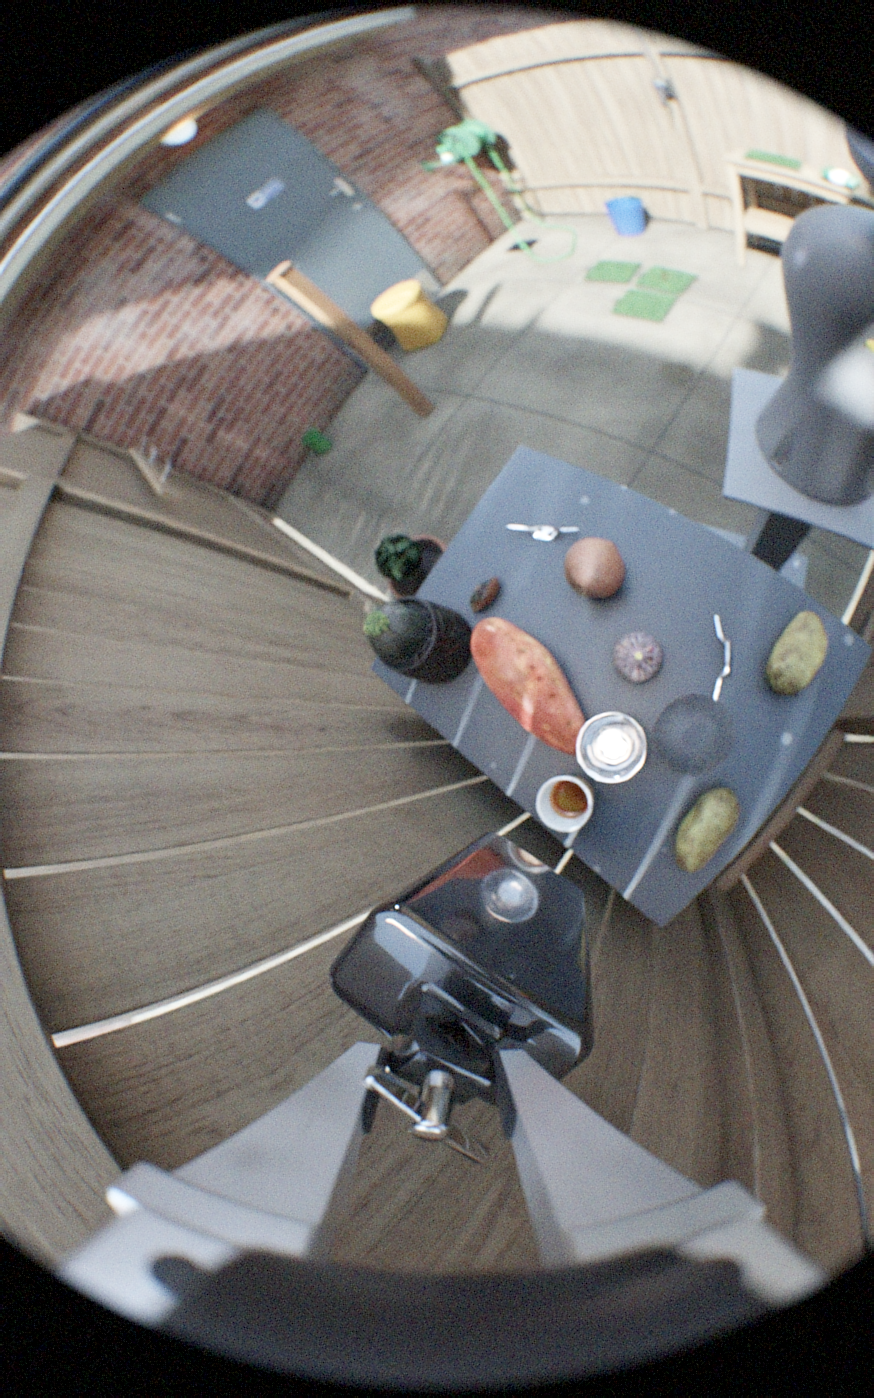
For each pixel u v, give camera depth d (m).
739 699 0.376
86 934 0.133
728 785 0.375
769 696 0.357
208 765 0.321
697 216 0.871
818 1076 0.164
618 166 0.745
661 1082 0.228
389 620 0.440
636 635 0.406
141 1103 0.078
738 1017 0.318
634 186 0.876
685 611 0.411
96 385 1.085
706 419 1.177
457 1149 0.054
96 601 0.395
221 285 1.133
